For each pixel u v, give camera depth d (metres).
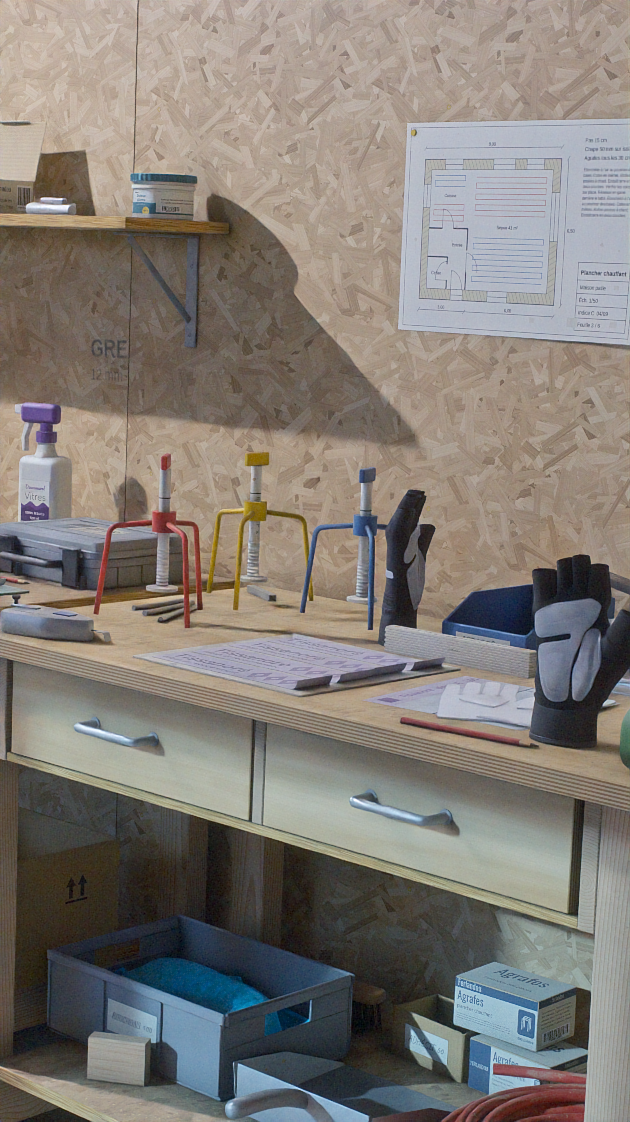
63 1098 2.845
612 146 2.873
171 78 3.445
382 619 2.871
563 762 2.234
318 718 2.435
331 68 3.208
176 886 3.464
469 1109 2.661
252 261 3.352
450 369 3.095
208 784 2.603
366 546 3.034
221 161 3.382
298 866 3.386
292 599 3.232
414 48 3.096
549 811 2.247
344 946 3.331
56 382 3.699
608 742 2.337
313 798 2.483
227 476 3.428
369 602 2.962
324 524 3.061
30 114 3.690
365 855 2.439
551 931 3.049
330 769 2.460
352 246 3.207
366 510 3.026
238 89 3.344
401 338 3.155
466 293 3.063
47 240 3.685
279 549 3.361
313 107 3.239
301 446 3.311
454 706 2.482
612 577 2.597
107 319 3.596
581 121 2.905
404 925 3.241
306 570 3.081
